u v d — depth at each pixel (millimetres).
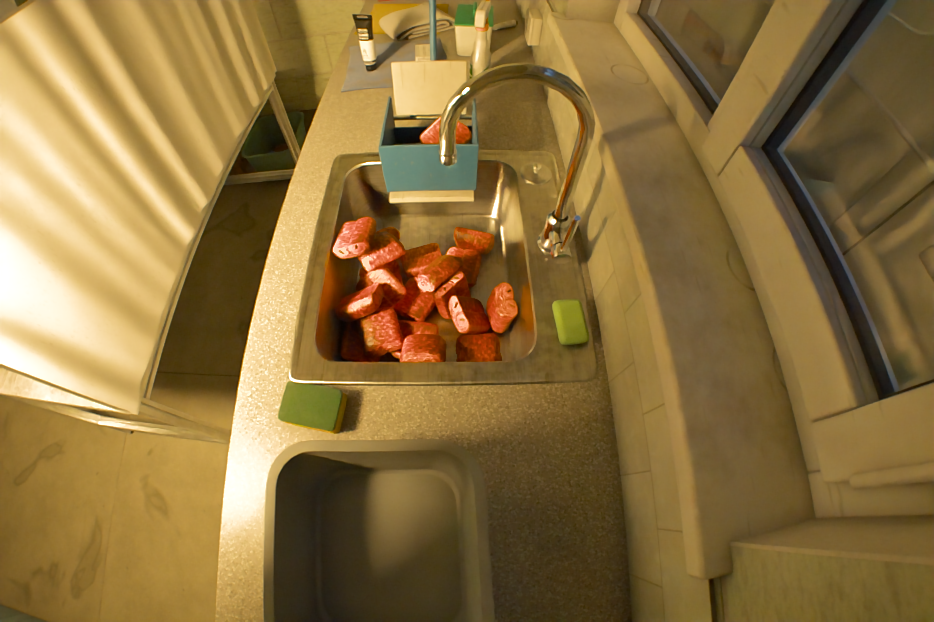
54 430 1324
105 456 1300
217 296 1680
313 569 453
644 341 478
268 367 600
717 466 317
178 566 1136
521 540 494
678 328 383
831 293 293
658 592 382
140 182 695
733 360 367
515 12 1230
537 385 600
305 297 656
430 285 754
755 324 387
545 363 614
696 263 423
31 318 450
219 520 1237
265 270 685
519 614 446
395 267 846
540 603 453
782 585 212
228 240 1832
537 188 785
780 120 346
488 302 802
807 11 247
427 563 473
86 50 487
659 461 422
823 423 277
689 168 501
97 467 1274
